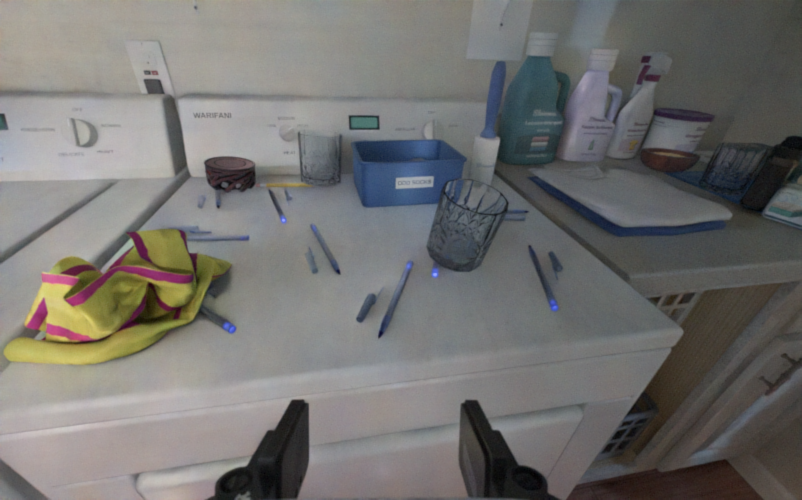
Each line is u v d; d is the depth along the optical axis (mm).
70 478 322
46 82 734
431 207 623
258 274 430
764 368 736
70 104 638
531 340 352
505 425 403
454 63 858
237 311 372
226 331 346
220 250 474
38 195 593
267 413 322
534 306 398
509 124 836
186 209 578
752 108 1034
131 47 724
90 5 681
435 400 360
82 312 269
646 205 607
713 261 511
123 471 331
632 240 558
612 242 549
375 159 699
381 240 514
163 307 329
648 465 1000
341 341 341
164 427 306
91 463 316
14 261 434
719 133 1089
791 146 620
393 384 336
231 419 317
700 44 942
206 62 765
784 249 551
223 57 766
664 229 569
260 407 315
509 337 354
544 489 99
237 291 400
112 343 295
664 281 488
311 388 313
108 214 552
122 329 300
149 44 727
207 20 726
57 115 638
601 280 448
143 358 314
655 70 862
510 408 397
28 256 444
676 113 923
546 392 392
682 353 860
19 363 304
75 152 655
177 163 713
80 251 459
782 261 519
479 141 659
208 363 312
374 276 436
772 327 684
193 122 681
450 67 861
